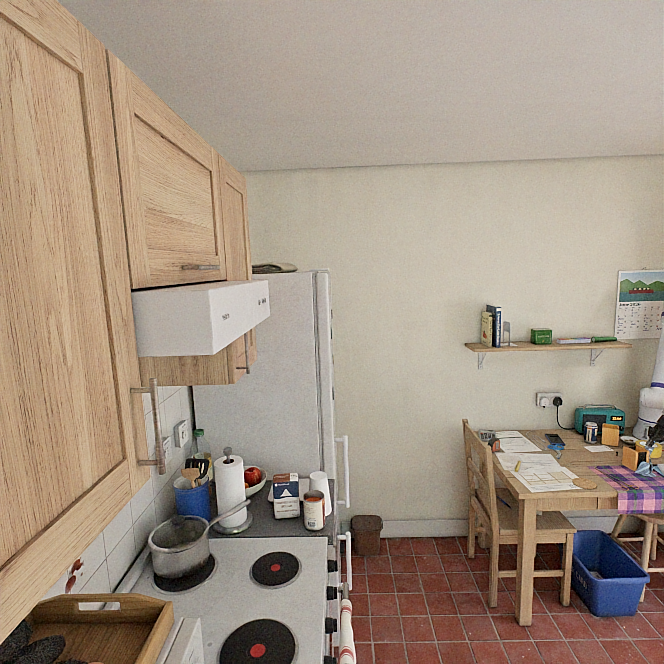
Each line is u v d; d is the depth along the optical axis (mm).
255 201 2524
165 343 729
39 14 505
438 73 1300
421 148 2134
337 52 1152
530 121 1777
